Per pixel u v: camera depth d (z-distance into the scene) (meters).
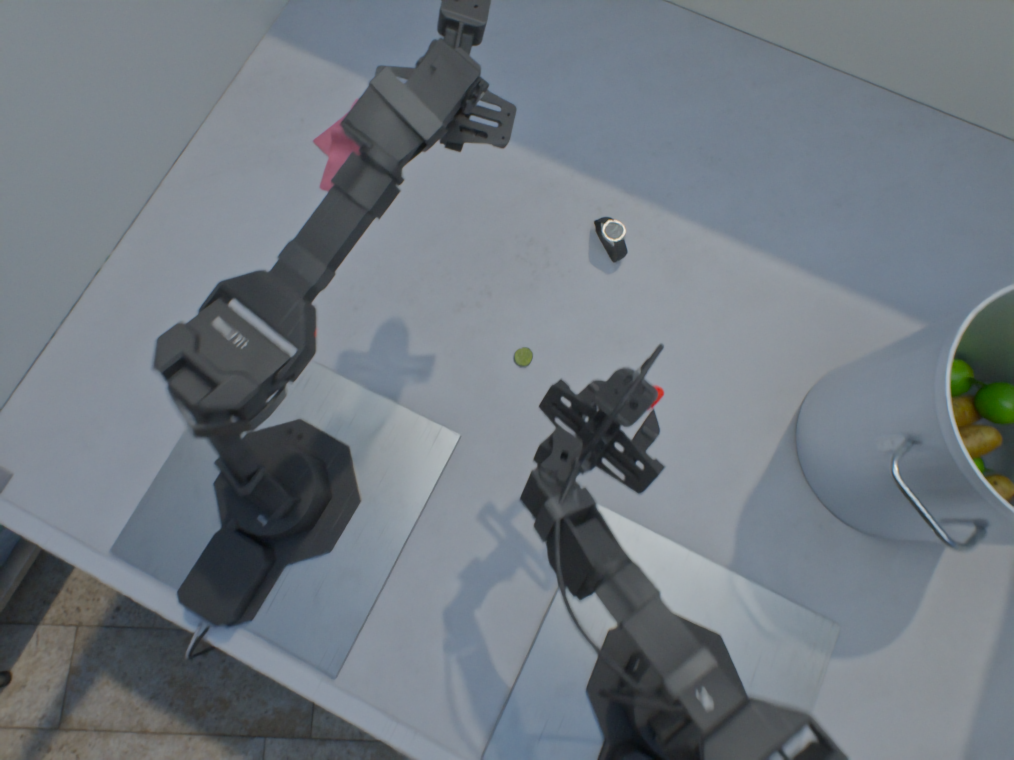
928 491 0.680
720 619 0.864
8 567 1.522
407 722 0.844
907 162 1.051
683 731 0.683
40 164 0.827
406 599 0.882
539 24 1.117
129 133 0.937
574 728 0.831
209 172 1.045
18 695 1.672
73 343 0.972
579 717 0.834
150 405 0.949
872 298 0.992
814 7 1.014
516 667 0.860
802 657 0.852
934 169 1.048
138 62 0.896
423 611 0.878
